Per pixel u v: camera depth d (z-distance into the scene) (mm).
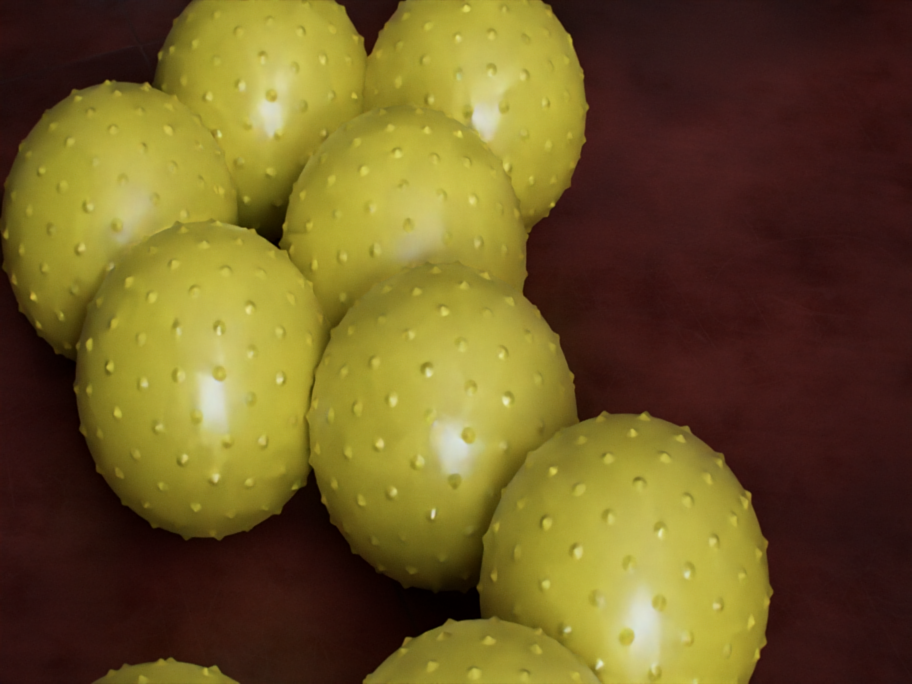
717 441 1183
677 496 947
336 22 1274
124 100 1180
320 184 1150
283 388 1070
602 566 935
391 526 1036
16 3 1548
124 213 1151
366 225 1128
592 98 1435
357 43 1285
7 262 1191
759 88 1440
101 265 1153
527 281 1291
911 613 1082
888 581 1100
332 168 1149
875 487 1152
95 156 1155
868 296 1273
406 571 1055
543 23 1257
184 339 1055
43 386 1231
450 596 1102
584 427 984
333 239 1135
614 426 976
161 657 1075
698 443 982
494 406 1024
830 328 1252
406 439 1021
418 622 1089
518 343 1040
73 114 1175
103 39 1507
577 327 1258
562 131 1254
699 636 939
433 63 1234
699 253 1307
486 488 1025
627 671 936
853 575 1104
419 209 1127
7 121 1434
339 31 1272
